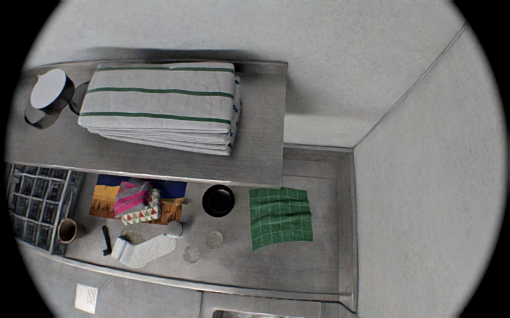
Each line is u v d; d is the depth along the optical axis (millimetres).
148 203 1028
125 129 413
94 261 970
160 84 432
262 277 948
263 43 482
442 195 432
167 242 996
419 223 499
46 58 535
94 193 1076
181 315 1629
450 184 411
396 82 550
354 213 875
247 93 542
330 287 928
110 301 1654
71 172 1016
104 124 406
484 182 325
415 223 514
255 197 1060
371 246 728
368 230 764
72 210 1030
